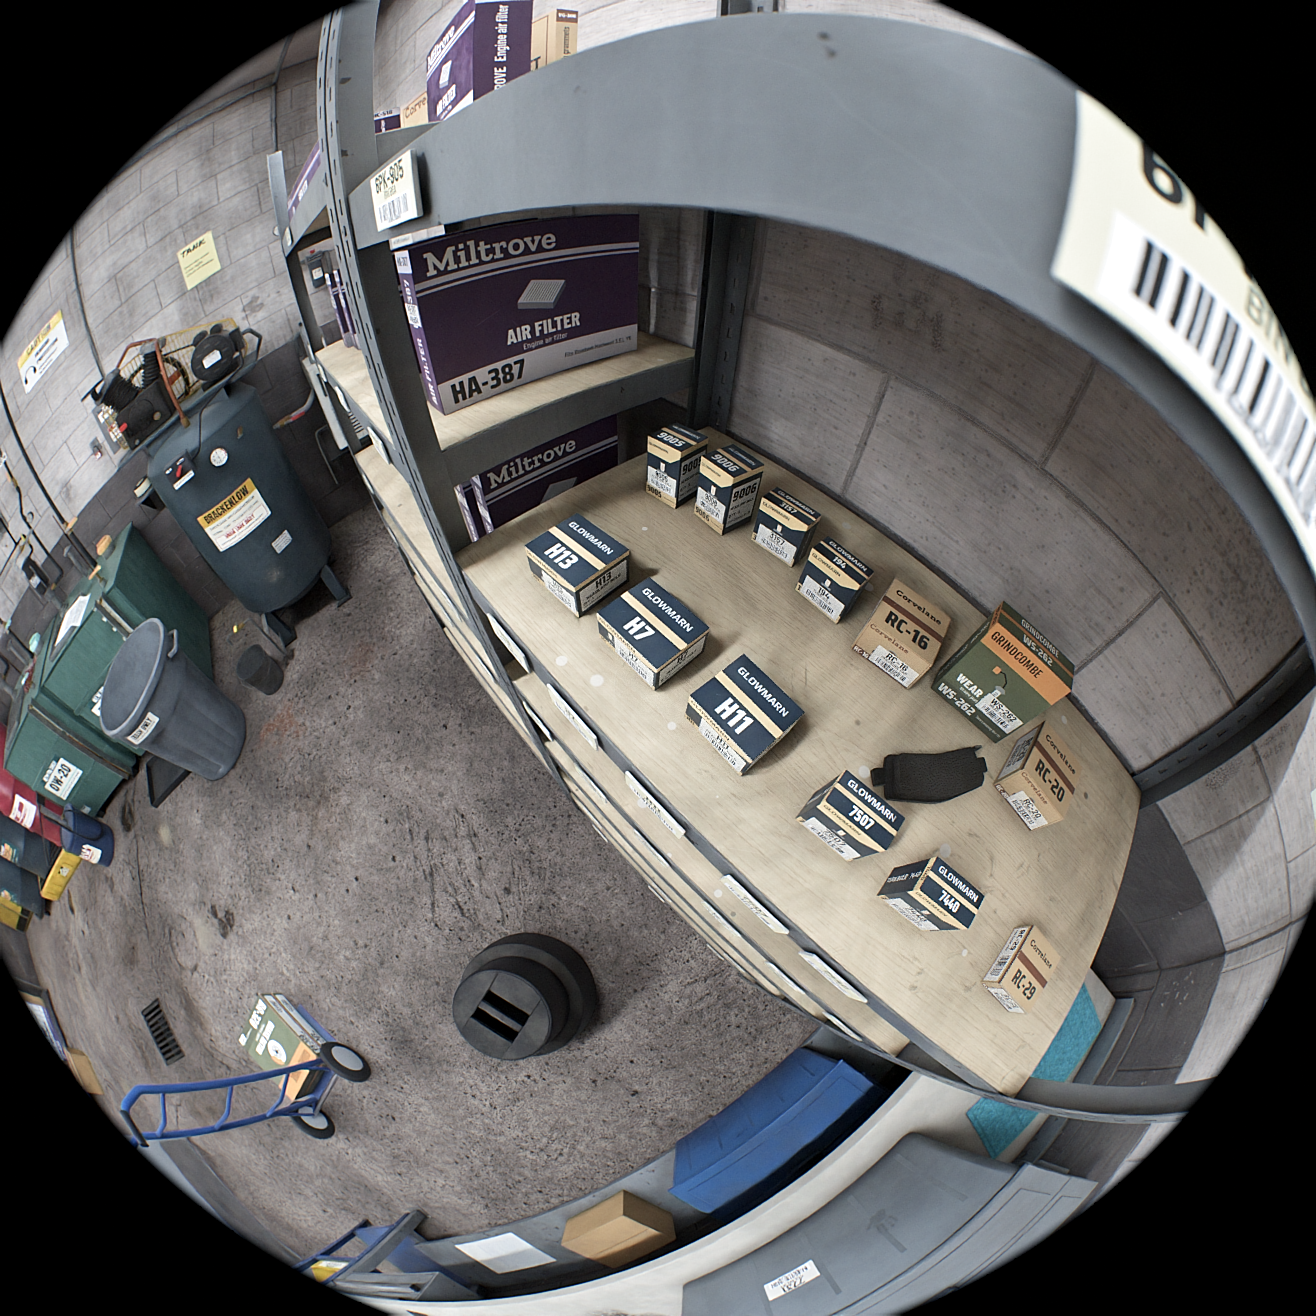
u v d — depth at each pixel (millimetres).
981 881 290
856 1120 546
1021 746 338
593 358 516
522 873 1361
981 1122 264
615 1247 353
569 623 429
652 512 520
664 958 1222
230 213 549
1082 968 213
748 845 321
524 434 456
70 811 733
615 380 487
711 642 421
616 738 368
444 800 1483
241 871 1199
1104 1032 272
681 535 499
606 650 414
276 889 1196
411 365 297
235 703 1622
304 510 1564
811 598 446
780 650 419
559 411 465
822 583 422
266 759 1491
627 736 369
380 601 1974
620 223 370
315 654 1797
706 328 490
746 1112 689
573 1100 915
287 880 1227
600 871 1380
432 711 1674
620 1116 885
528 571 465
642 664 375
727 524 489
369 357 274
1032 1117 221
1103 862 274
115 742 1101
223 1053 660
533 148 57
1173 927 244
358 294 208
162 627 1047
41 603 677
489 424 423
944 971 249
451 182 81
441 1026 1026
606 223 361
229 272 808
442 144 67
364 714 1648
